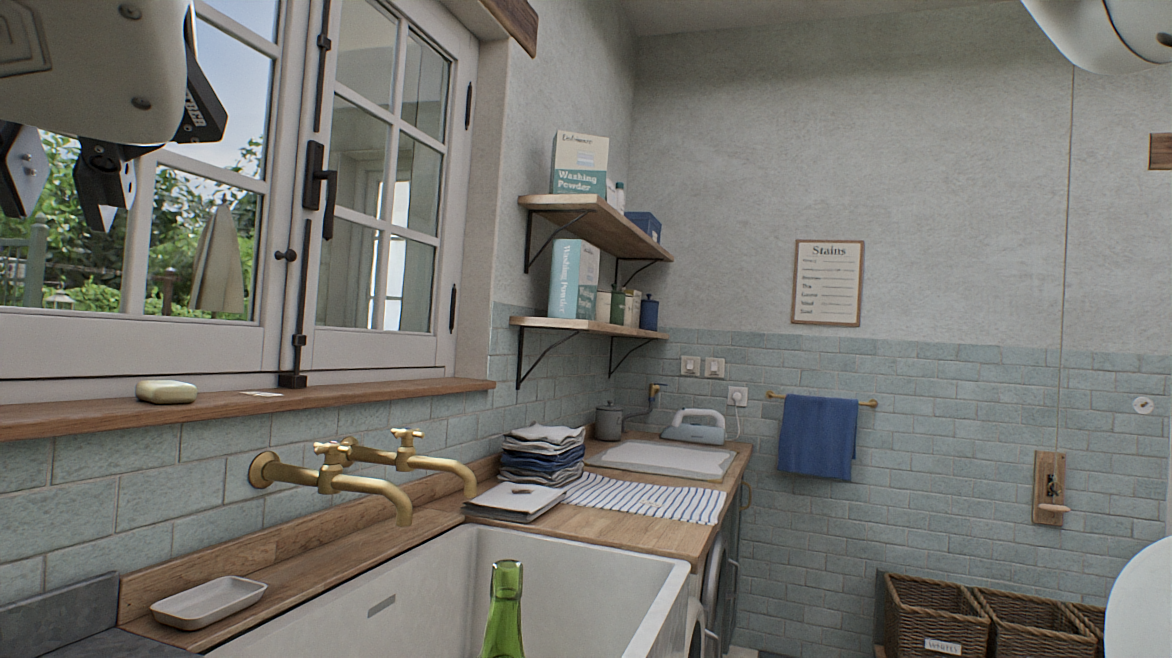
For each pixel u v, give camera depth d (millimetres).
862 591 2477
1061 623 2164
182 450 833
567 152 1817
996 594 2272
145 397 808
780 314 2633
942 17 2486
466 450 1576
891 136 2526
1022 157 2374
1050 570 2279
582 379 2410
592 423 2492
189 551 852
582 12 2191
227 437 900
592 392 2540
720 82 2761
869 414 2501
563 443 1618
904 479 2449
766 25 2708
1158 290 2219
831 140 2600
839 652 2494
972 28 2450
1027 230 2358
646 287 2824
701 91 2786
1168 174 2225
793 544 2568
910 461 2446
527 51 1779
